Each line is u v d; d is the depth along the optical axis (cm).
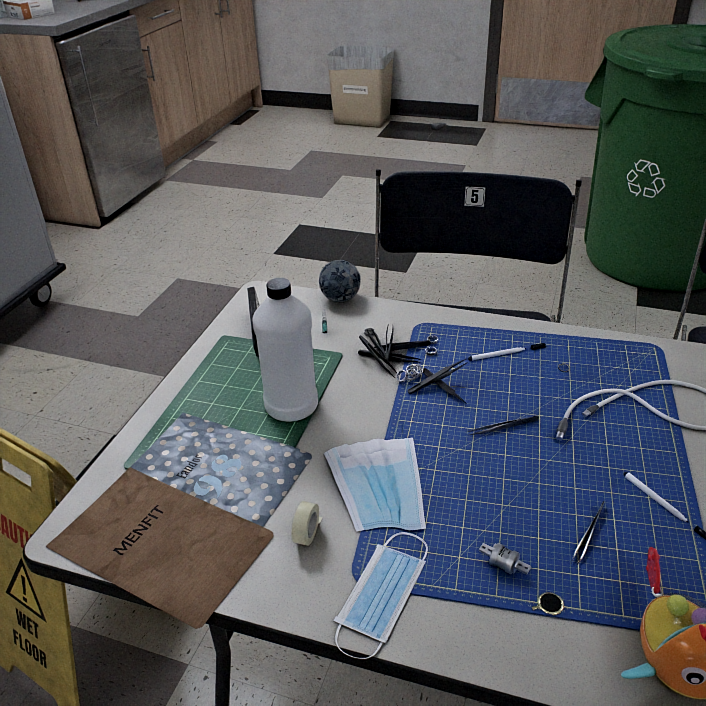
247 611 88.0
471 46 426.3
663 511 98.1
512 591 88.7
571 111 427.6
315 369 126.5
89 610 173.9
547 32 407.5
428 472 105.5
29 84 311.3
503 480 103.8
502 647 83.0
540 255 186.7
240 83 452.8
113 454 111.1
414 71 445.8
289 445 111.1
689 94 235.0
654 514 97.7
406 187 186.0
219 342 134.1
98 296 293.1
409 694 154.5
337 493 103.1
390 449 109.6
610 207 278.0
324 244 323.1
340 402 119.4
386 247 193.8
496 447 109.3
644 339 131.0
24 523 137.5
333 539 96.5
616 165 268.2
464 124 445.9
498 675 80.3
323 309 142.7
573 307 274.9
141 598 89.8
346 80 433.2
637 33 270.5
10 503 138.3
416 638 84.3
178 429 114.7
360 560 93.3
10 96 318.4
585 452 107.8
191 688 157.1
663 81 237.6
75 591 178.4
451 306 195.4
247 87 462.4
